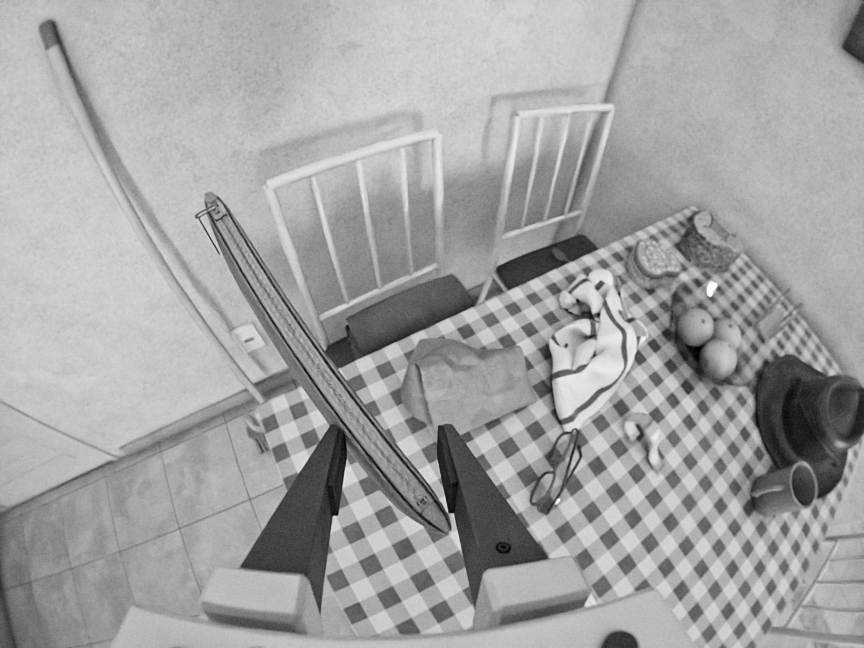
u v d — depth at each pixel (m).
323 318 0.849
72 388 0.737
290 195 0.760
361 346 0.693
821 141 0.488
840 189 0.491
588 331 0.561
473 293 1.560
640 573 0.399
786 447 0.489
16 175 0.344
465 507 0.088
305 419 0.512
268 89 0.548
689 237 0.720
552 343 0.561
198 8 0.367
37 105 0.302
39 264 0.478
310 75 0.569
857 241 0.492
